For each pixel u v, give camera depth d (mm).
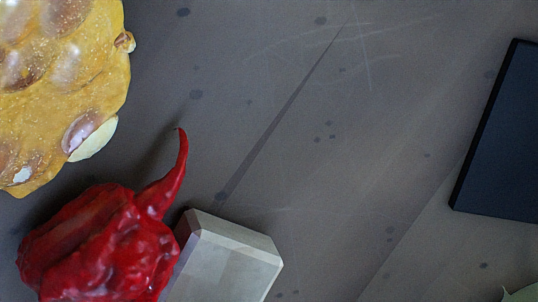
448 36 333
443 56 335
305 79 328
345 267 358
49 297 300
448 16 330
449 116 344
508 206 359
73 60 280
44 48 274
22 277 310
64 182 323
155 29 310
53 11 265
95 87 295
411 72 335
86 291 300
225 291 327
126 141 322
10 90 278
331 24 322
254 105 327
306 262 354
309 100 331
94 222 304
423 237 361
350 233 354
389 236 357
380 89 335
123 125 320
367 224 354
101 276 299
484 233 366
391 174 348
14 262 330
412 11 327
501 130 346
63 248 305
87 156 311
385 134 342
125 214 303
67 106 295
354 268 359
